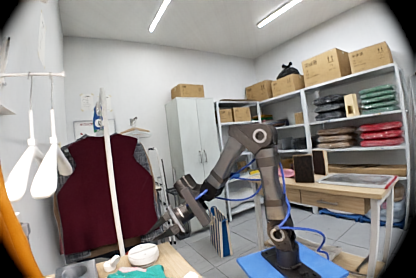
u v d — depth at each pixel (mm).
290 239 532
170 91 3061
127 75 2745
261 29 2899
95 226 963
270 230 512
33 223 689
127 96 2724
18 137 654
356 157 2567
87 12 2015
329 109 2491
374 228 956
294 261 493
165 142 2953
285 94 2998
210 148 2817
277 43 3428
